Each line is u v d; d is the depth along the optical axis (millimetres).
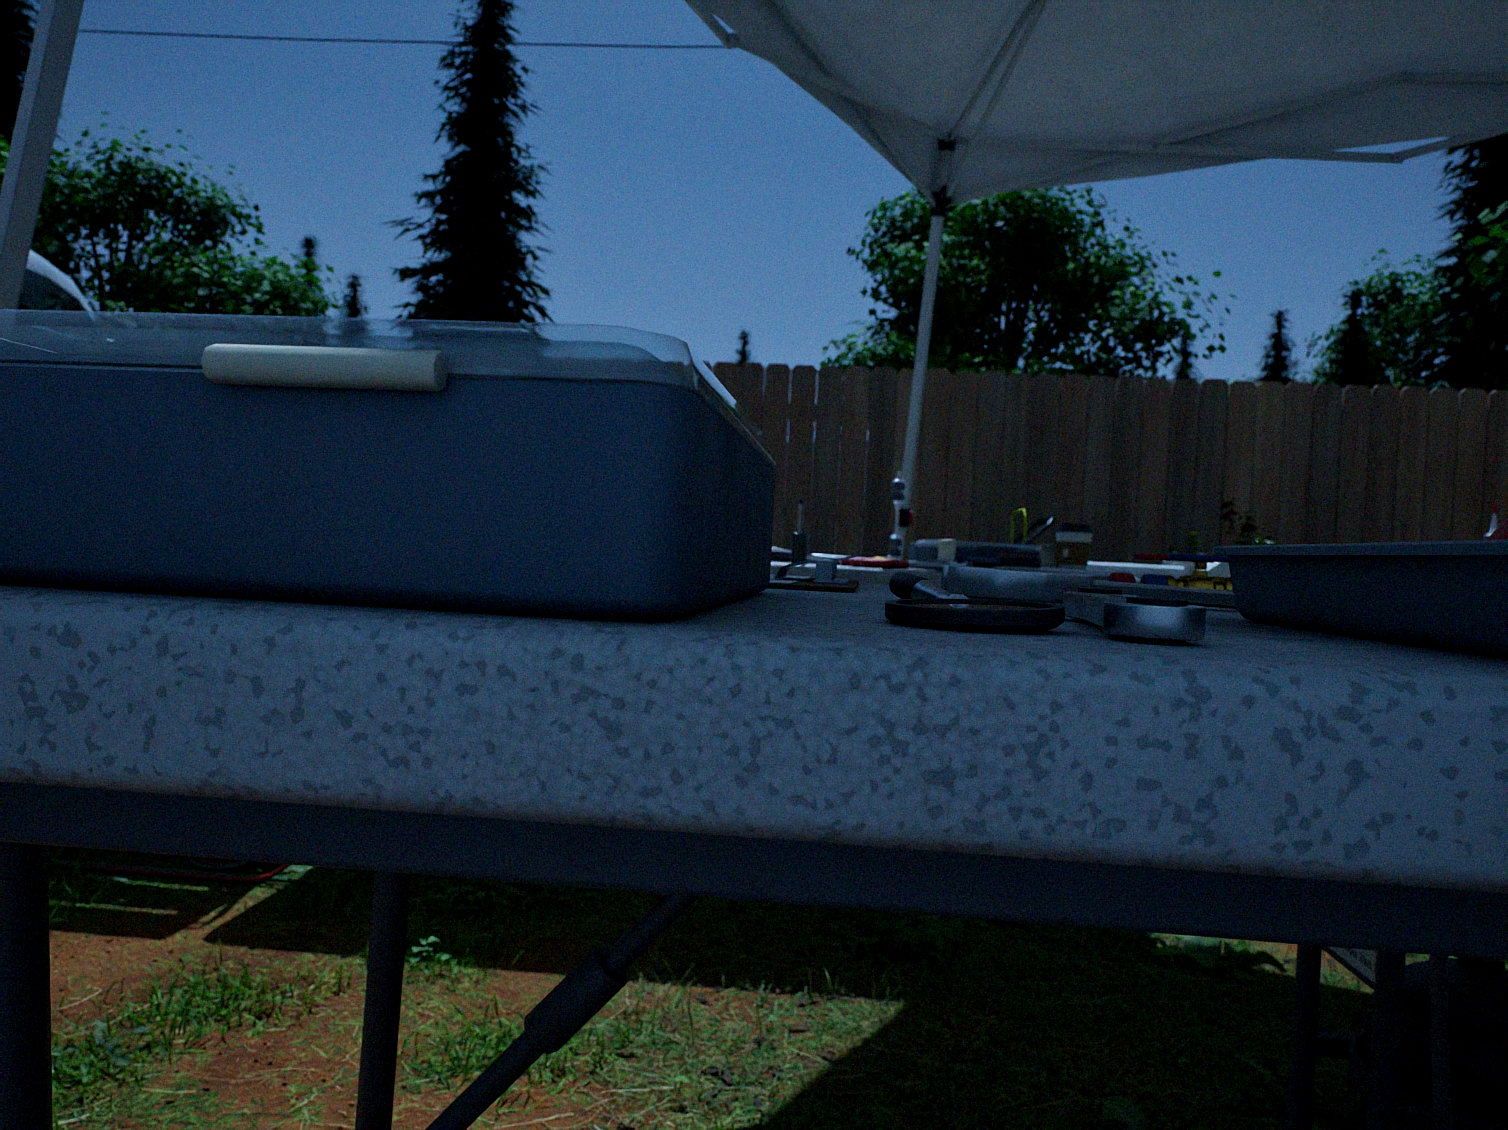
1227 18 2661
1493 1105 899
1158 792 226
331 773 242
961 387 5689
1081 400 5635
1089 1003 1875
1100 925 270
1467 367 38278
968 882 273
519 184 42847
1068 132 3075
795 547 2290
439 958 1921
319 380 259
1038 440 5656
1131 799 227
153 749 246
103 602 253
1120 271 21152
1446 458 5479
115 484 273
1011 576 564
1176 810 226
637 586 257
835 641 241
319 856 287
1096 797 228
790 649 236
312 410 266
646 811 237
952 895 273
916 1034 1714
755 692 234
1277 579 415
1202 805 226
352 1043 1588
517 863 283
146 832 292
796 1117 1443
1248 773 225
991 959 2059
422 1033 1633
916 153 3130
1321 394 5529
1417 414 5491
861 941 2062
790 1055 1621
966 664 232
